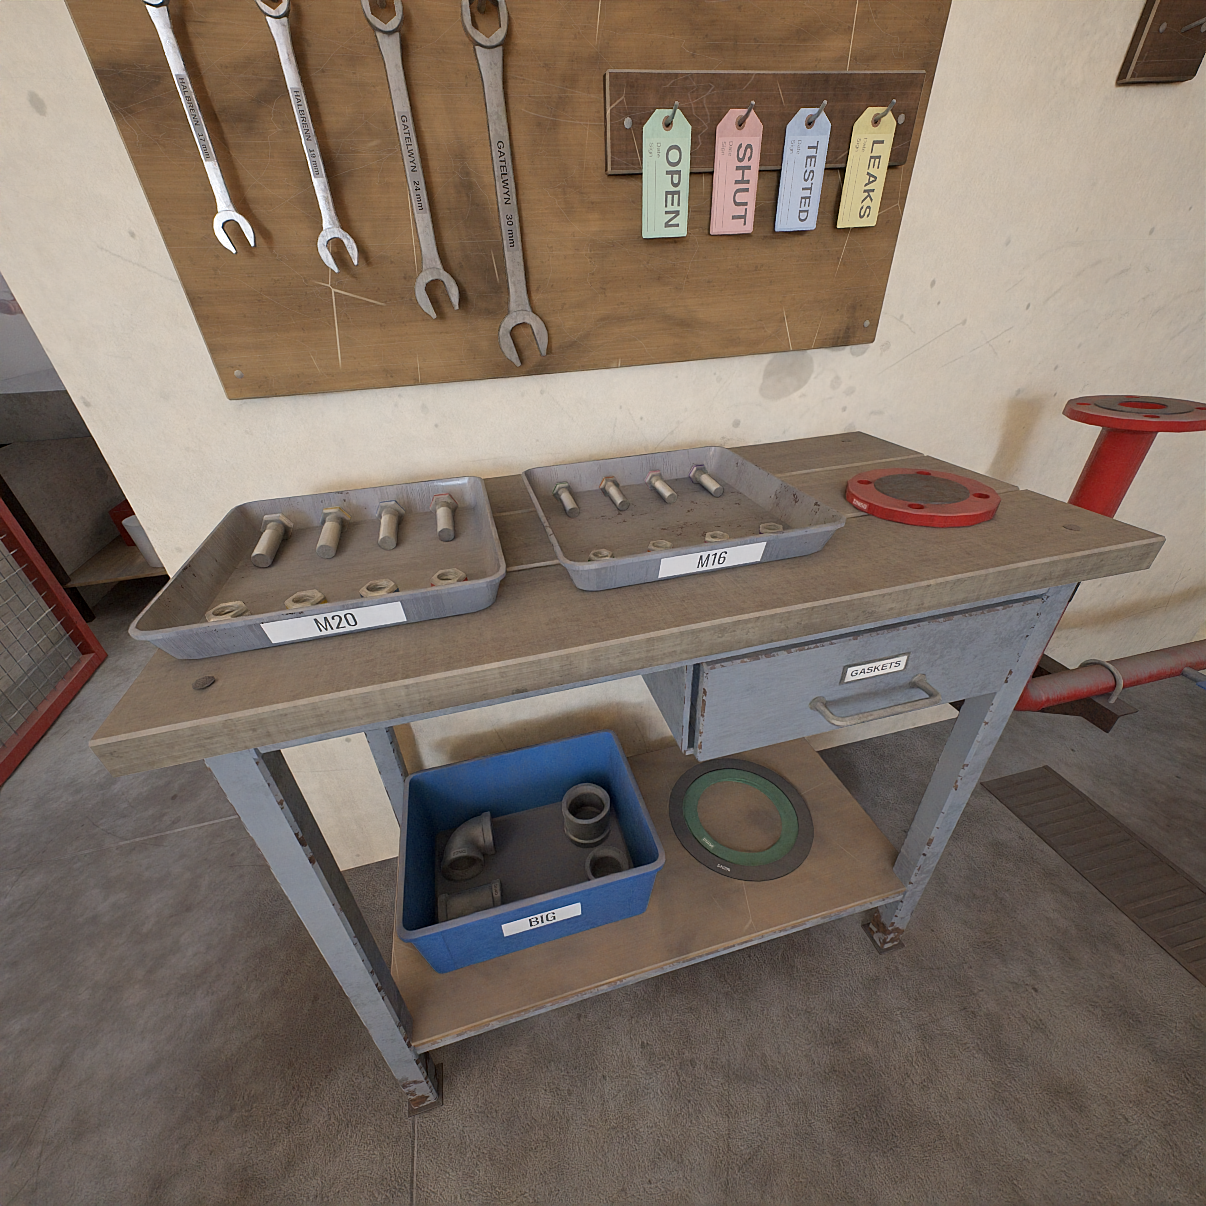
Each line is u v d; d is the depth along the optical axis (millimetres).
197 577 527
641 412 853
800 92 665
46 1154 850
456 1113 858
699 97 642
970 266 870
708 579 532
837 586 511
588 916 855
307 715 413
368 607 457
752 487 697
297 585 550
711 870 963
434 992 822
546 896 775
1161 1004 946
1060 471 1145
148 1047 955
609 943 868
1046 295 930
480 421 799
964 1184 776
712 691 547
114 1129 868
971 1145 807
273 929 1111
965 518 599
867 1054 898
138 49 534
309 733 422
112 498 2524
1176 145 858
